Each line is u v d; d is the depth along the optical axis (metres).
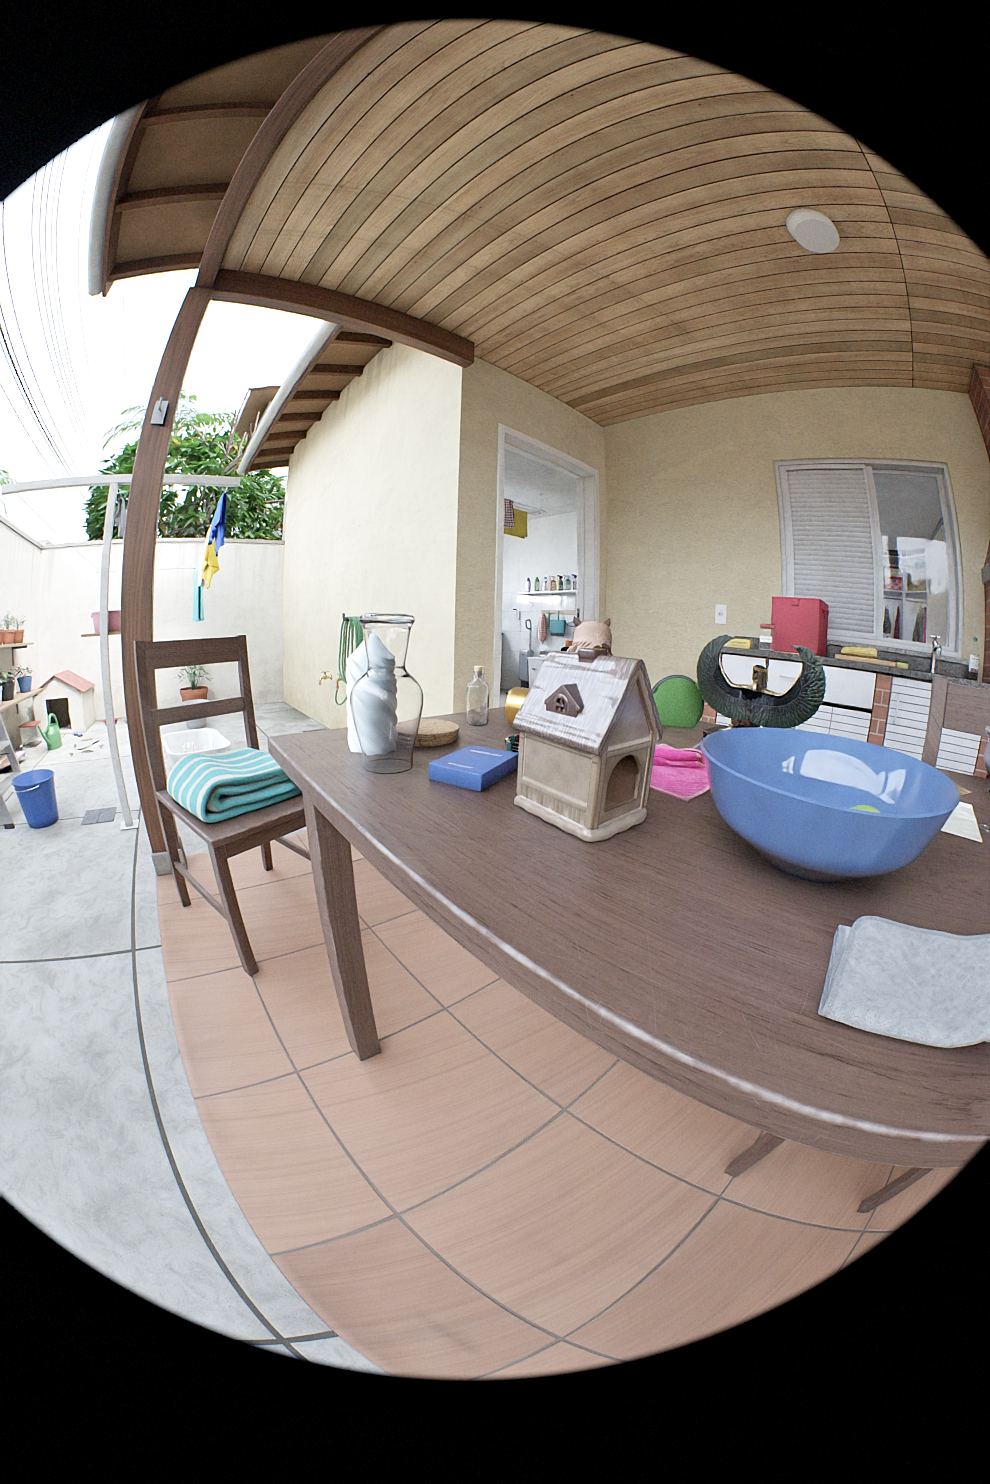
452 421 2.017
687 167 0.378
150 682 1.196
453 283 1.289
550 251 1.030
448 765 0.448
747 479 2.004
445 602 2.201
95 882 1.089
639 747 0.334
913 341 0.596
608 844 0.312
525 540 5.962
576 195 0.675
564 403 2.452
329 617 3.554
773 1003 0.129
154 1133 0.327
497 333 1.701
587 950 0.194
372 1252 0.213
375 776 0.460
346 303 1.323
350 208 0.747
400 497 2.486
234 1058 0.608
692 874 0.258
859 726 1.337
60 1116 0.217
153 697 1.209
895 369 0.882
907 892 0.169
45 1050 0.358
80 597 3.238
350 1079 0.626
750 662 1.763
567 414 2.483
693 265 0.914
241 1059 0.612
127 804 1.551
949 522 1.070
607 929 0.210
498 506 2.206
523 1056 0.717
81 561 3.165
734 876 0.247
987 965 0.057
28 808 1.248
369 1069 0.662
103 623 1.398
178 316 0.890
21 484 0.956
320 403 3.442
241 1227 0.193
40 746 2.447
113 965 0.752
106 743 2.785
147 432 0.997
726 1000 0.141
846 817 0.164
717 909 0.214
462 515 2.080
